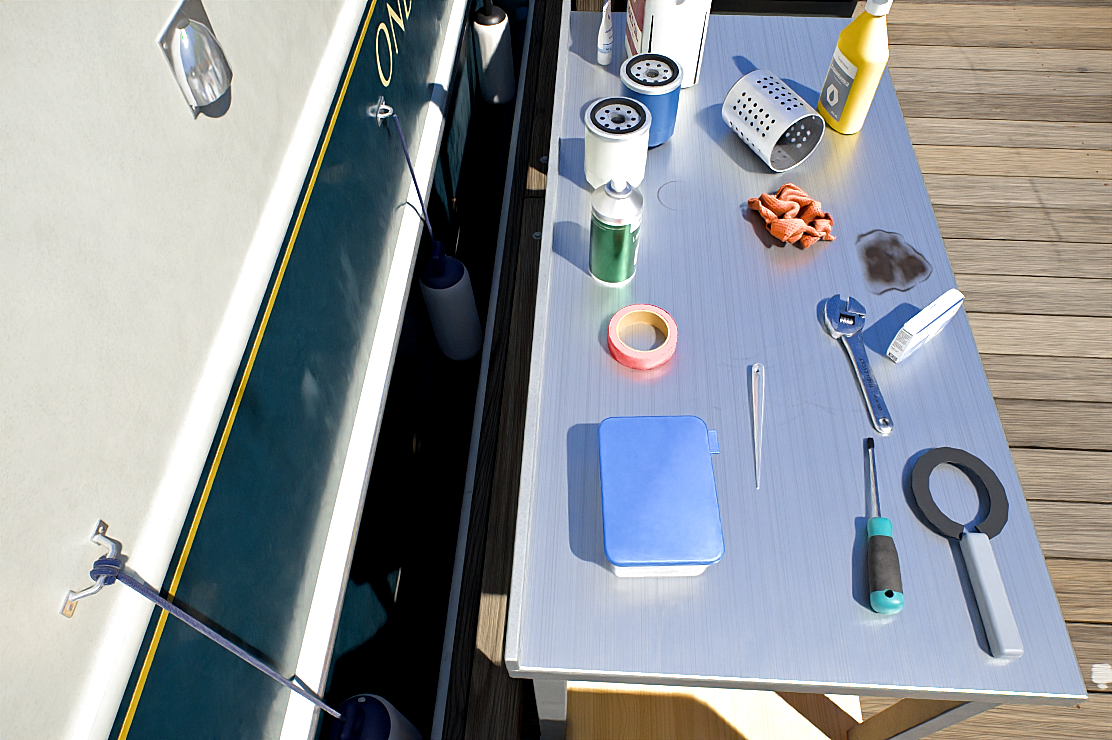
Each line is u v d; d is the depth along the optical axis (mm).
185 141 867
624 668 765
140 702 821
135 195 776
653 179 1171
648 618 793
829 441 911
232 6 965
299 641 1289
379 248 1684
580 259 1078
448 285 2037
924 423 924
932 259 1076
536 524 852
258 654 1124
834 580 815
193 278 896
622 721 1254
